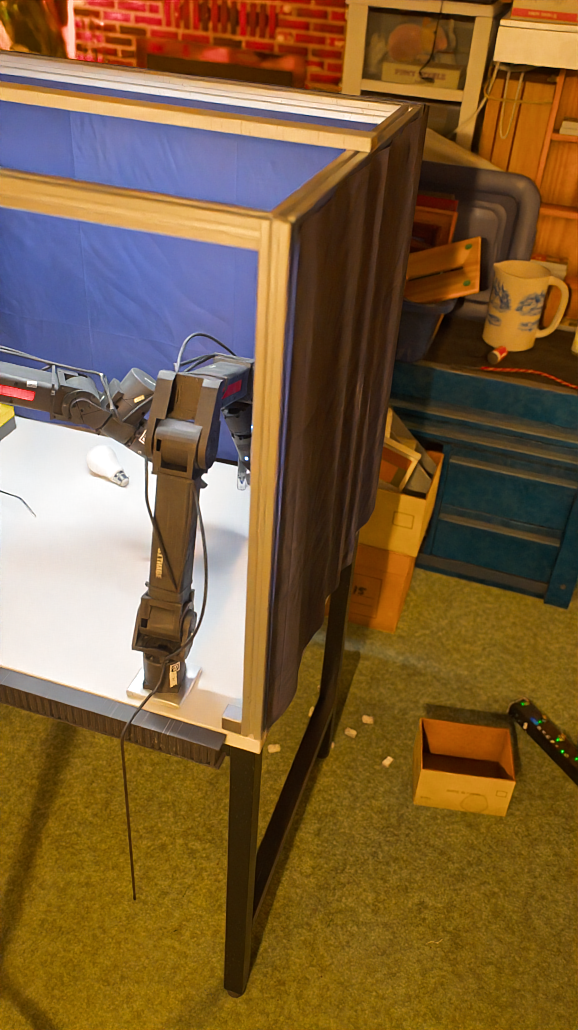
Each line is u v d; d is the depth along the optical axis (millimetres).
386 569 2394
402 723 2248
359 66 2529
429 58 2568
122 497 1666
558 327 2658
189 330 1648
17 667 1288
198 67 5437
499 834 1995
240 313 1606
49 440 1821
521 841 1984
